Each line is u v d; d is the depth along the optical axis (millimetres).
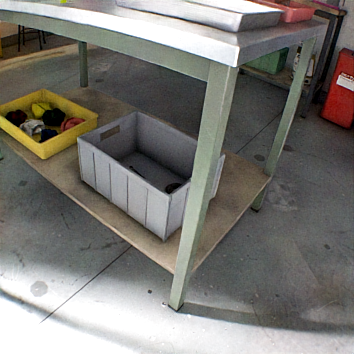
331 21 1815
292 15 703
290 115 1106
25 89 2238
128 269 1122
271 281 1133
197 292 1074
